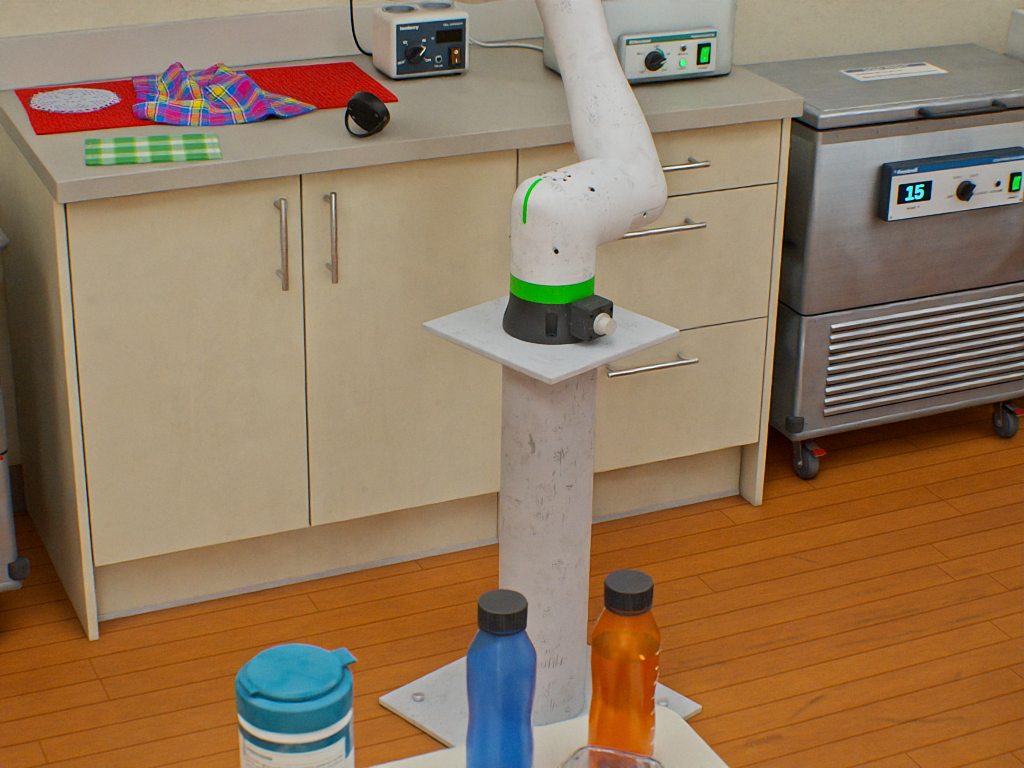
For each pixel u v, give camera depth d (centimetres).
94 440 344.3
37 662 351.9
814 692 347.7
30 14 369.2
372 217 350.8
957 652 360.7
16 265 370.4
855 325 411.0
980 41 466.0
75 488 346.7
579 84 312.1
